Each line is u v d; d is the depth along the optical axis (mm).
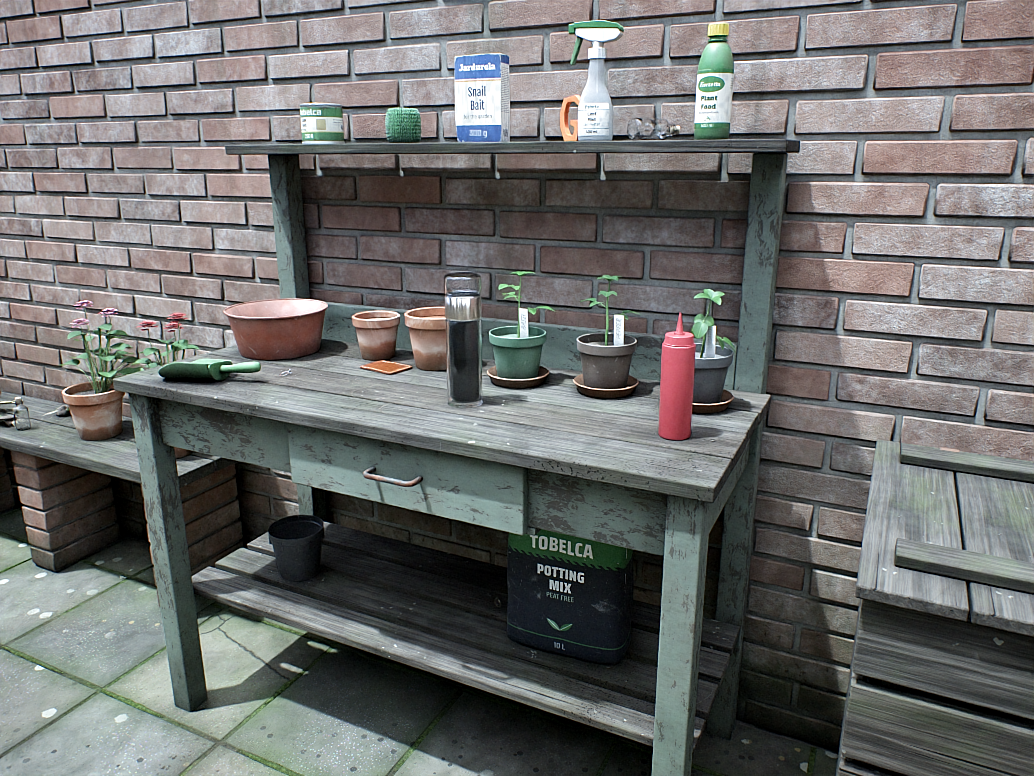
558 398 1489
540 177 1692
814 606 1655
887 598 905
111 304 2425
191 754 1716
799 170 1454
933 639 908
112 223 2334
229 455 1589
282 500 2311
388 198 1871
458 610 1720
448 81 1725
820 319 1502
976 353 1400
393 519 2131
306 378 1627
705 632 1639
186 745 1742
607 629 1504
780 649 1720
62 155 2355
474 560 1932
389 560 1950
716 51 1331
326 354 1823
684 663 1205
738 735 1767
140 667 2008
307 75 1886
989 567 919
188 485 2153
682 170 1547
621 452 1218
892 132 1373
